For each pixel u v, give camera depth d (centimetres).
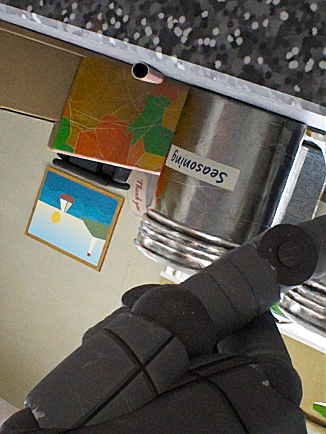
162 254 61.2
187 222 60.7
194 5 26.1
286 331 598.3
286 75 24.4
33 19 29.3
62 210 701.6
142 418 21.3
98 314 678.3
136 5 27.1
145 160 70.9
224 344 24.6
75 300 690.0
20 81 60.1
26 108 61.2
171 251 60.9
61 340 693.2
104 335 22.6
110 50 36.2
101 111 66.0
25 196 723.8
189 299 23.1
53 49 61.3
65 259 698.3
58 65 62.0
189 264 60.7
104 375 21.7
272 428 22.0
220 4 25.6
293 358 595.5
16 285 720.1
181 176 61.1
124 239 673.0
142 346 22.2
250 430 21.8
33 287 711.3
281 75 24.5
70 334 689.5
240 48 25.2
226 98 60.1
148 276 659.6
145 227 62.5
